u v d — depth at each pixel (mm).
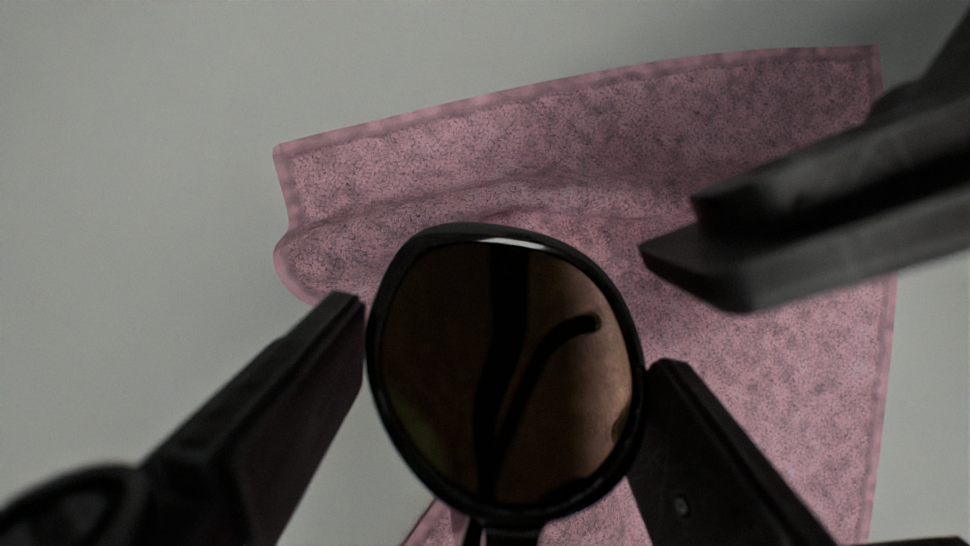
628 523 168
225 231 158
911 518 183
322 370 52
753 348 171
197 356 158
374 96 161
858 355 174
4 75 150
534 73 165
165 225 156
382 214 131
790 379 172
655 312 167
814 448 174
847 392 174
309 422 51
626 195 140
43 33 151
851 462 175
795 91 170
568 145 163
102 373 155
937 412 182
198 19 155
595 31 167
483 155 160
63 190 153
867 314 174
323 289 138
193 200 156
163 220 156
